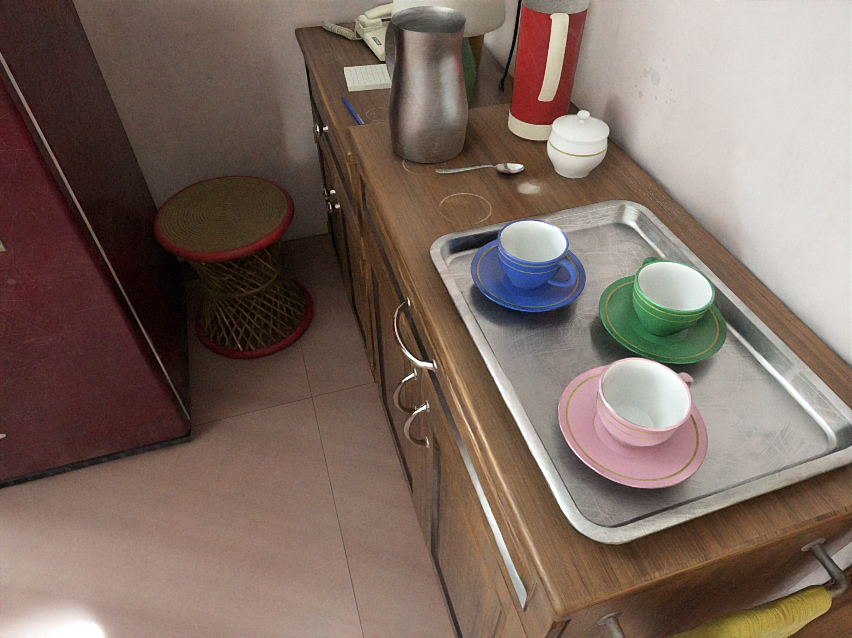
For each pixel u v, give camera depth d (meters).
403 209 0.808
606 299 0.656
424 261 0.731
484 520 0.663
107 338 1.161
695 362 0.617
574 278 0.636
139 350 1.209
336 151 1.257
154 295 1.402
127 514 1.358
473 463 0.659
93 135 1.190
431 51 0.775
